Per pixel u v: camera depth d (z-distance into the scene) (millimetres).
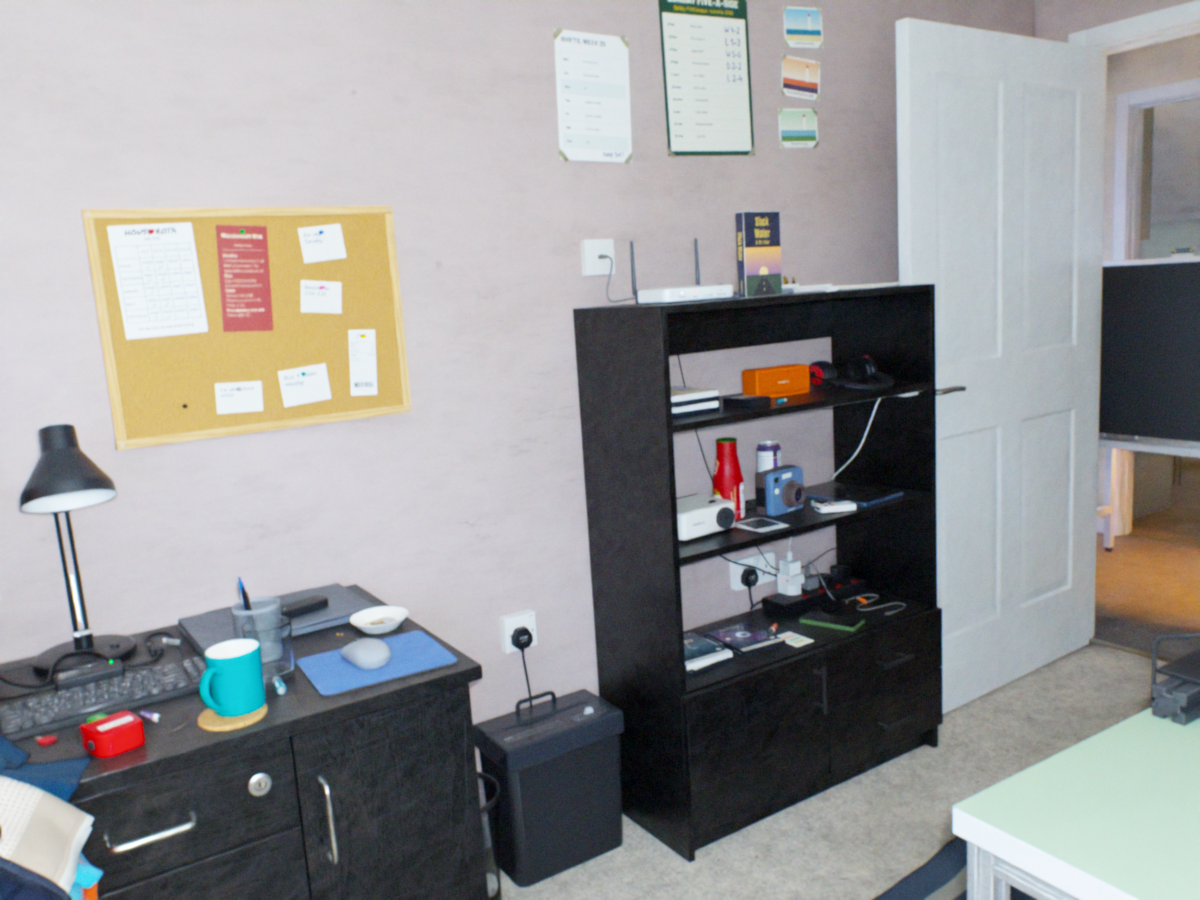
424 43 2118
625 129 2420
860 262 2925
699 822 2268
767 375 2474
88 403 1836
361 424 2131
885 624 2591
